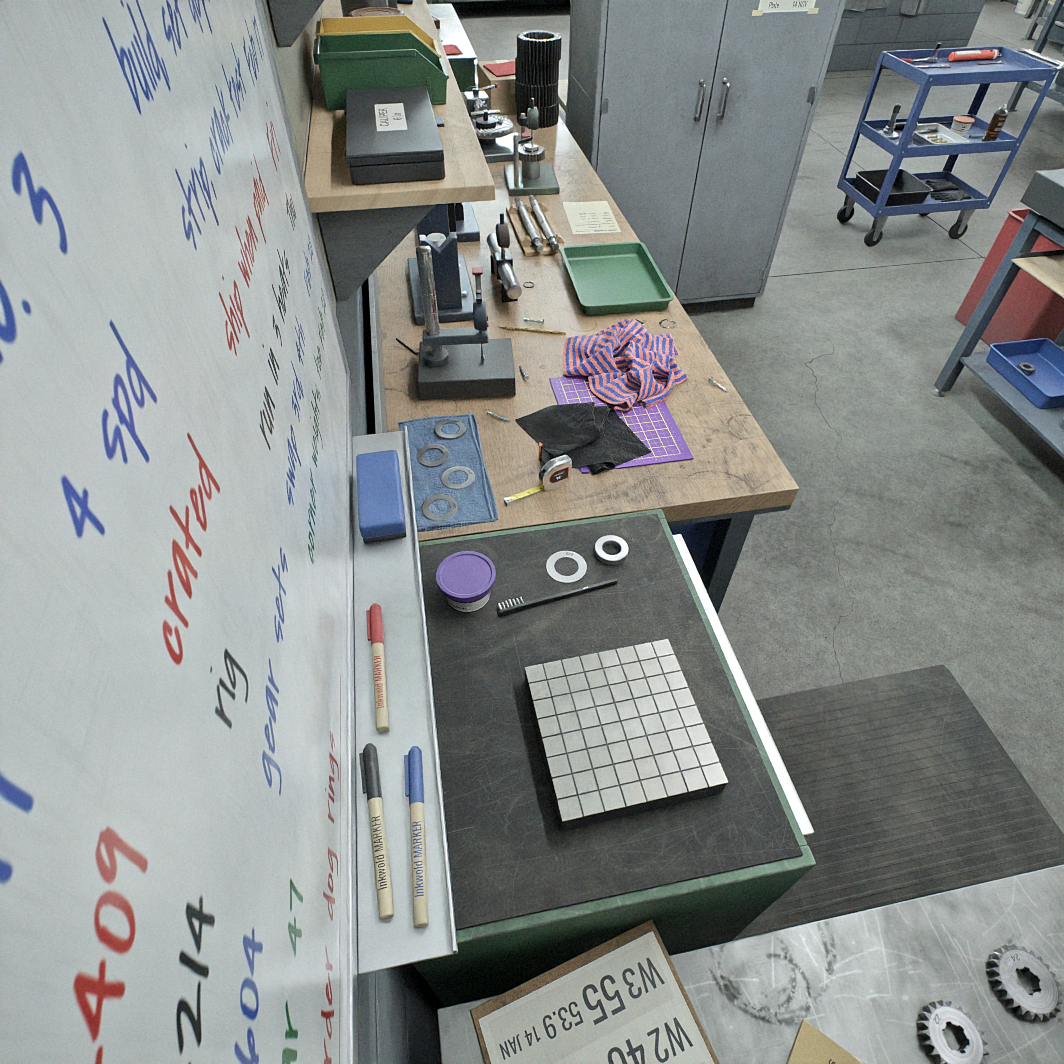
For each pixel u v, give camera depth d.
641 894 0.725
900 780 1.760
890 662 2.007
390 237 0.981
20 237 0.192
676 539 1.103
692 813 0.780
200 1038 0.234
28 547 0.176
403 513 0.744
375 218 0.958
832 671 1.985
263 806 0.335
